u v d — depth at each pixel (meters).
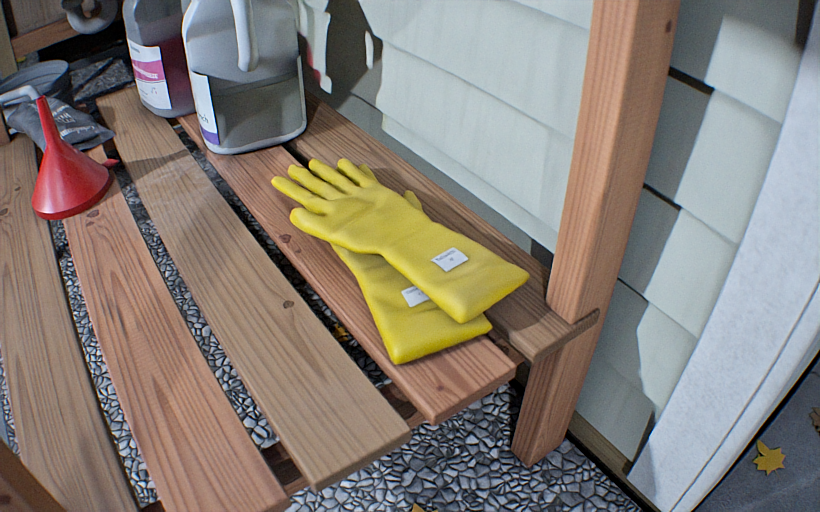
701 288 0.495
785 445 0.718
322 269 0.610
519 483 0.716
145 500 0.684
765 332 0.435
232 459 0.441
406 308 0.549
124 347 0.527
